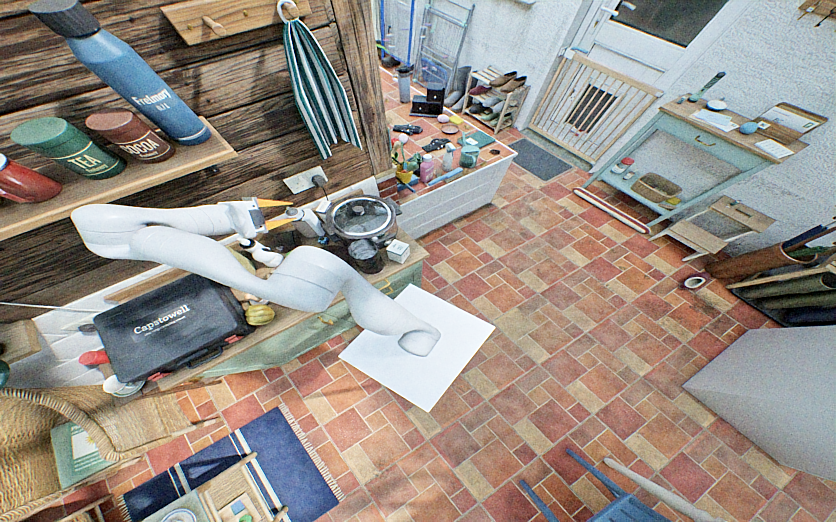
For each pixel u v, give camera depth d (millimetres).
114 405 1155
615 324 1821
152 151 539
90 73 489
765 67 1339
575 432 1547
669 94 1673
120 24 458
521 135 2656
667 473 1460
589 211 2240
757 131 1428
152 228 370
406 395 887
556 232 2151
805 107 1333
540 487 1438
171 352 812
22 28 413
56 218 520
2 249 661
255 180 873
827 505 1396
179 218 442
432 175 1589
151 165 562
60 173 554
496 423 1570
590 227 2170
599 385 1655
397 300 1033
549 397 1628
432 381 905
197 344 822
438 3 2394
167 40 502
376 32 2930
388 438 1541
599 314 1852
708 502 1405
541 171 2433
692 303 1881
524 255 2061
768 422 1332
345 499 1421
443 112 1891
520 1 1919
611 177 2123
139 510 1402
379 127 944
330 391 1651
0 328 862
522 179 2404
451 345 957
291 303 329
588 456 1497
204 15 486
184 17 476
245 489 1337
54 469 1189
